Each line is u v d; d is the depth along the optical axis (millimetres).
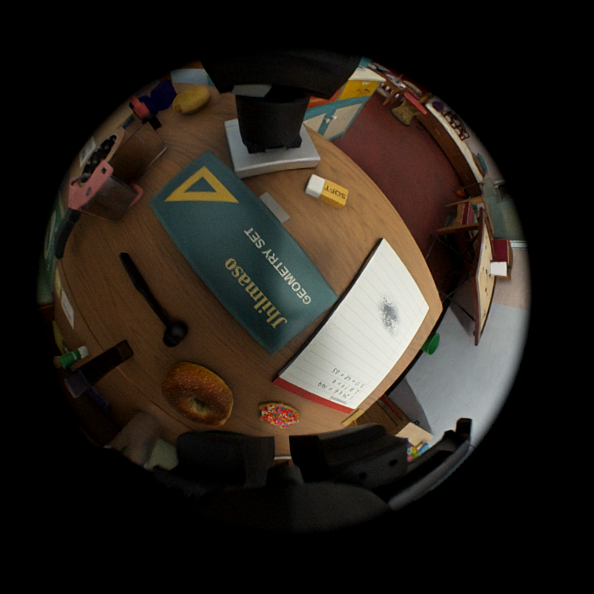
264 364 156
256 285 123
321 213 143
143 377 140
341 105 364
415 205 946
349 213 146
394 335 167
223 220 113
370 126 794
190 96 64
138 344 134
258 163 112
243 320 125
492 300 503
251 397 160
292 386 156
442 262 1067
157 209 102
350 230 149
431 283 176
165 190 100
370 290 153
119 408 138
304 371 155
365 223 150
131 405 141
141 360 137
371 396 187
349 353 160
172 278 133
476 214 932
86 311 113
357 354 162
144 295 118
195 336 143
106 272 116
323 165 135
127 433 84
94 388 119
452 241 951
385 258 150
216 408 128
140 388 141
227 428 165
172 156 110
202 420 133
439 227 1015
